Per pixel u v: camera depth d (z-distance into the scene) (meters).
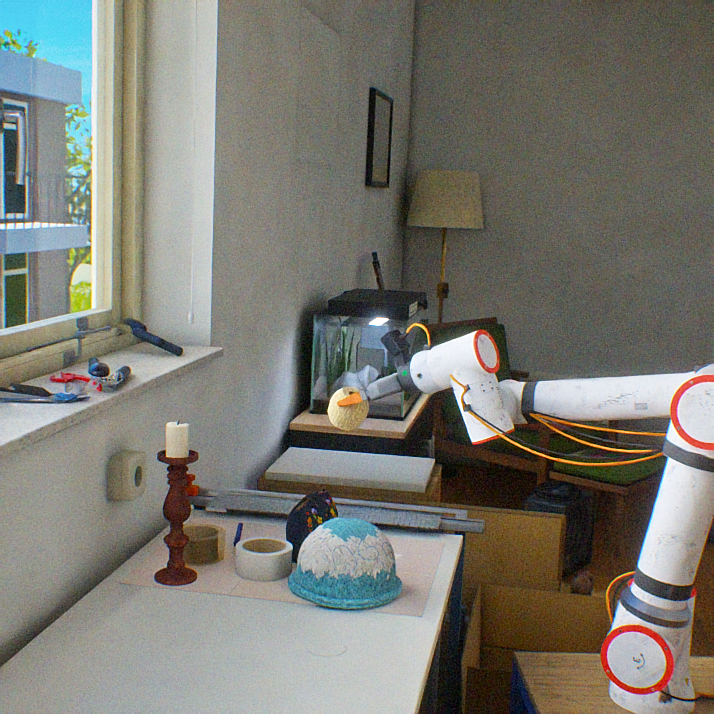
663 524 1.685
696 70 5.314
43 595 1.734
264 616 1.742
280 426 3.257
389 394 1.922
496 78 5.495
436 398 5.002
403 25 5.166
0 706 1.407
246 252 2.759
